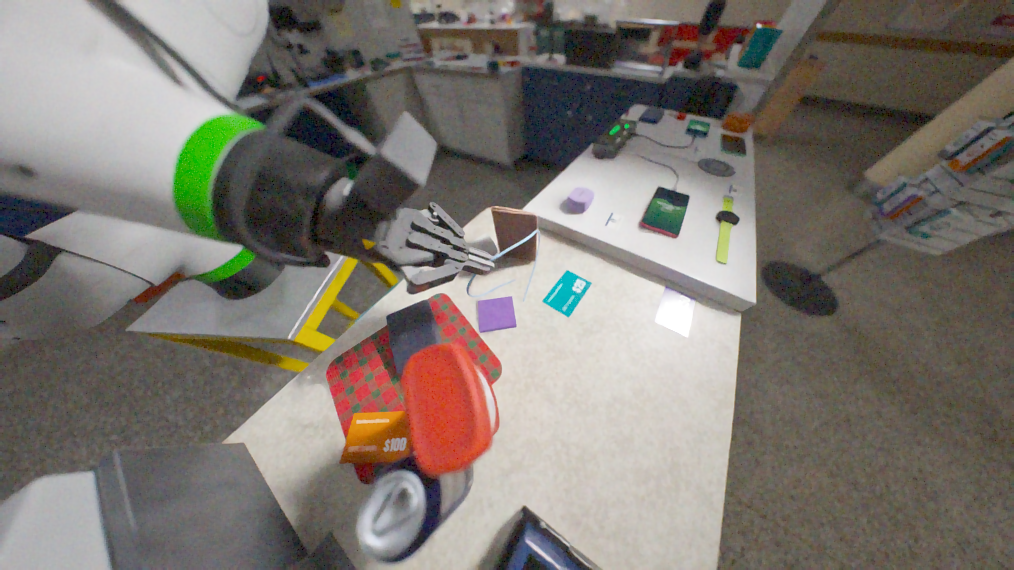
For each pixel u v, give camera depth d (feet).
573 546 0.648
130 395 3.592
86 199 0.364
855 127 10.577
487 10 18.031
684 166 1.861
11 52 0.287
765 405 3.400
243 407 3.490
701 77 3.850
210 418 3.389
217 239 0.486
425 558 0.647
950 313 4.269
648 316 1.133
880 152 8.845
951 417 3.191
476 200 6.801
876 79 10.821
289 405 0.905
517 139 7.275
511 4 16.911
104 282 1.034
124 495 0.487
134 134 0.351
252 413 3.438
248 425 0.859
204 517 0.553
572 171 1.809
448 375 0.468
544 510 0.712
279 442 0.826
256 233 0.487
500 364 0.998
